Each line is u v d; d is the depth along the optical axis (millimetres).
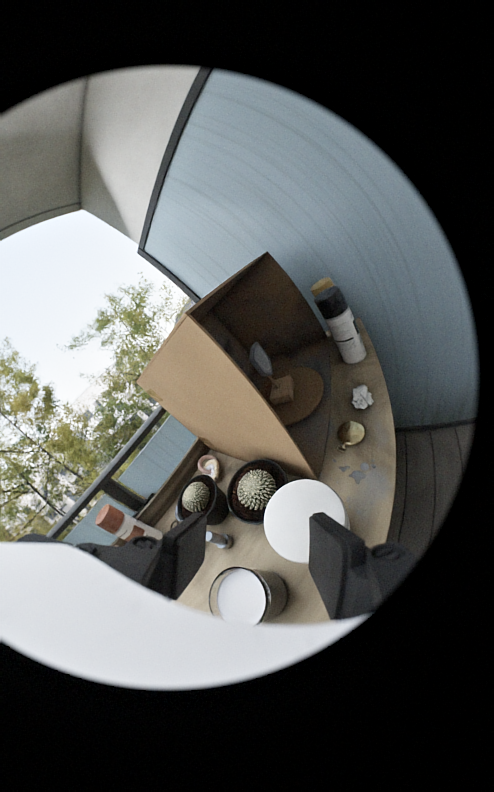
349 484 110
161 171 286
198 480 318
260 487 167
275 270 331
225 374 146
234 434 244
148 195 476
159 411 493
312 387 280
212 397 200
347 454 141
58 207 569
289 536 54
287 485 86
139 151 279
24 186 288
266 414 145
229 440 284
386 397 118
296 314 378
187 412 324
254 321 510
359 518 67
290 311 386
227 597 72
